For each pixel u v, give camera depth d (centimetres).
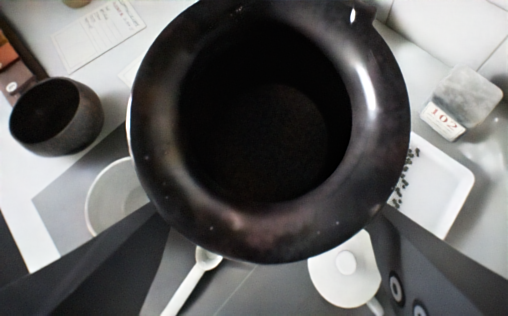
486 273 7.2
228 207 9.1
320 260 33.2
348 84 11.5
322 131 18.3
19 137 45.2
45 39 60.4
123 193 44.0
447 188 42.1
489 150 44.4
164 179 9.1
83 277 6.9
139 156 9.2
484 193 41.8
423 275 7.8
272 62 18.0
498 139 45.1
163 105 10.1
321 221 8.8
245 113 18.6
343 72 11.6
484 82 41.2
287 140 18.1
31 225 43.9
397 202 41.8
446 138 45.2
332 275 32.4
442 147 45.1
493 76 46.0
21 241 42.9
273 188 17.2
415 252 8.2
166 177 9.1
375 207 8.8
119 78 54.8
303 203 9.4
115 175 43.2
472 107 39.6
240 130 18.3
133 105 9.7
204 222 8.7
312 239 8.5
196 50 11.0
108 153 48.2
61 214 44.3
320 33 11.4
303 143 18.0
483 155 44.2
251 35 12.2
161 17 61.0
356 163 9.7
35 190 46.2
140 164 9.1
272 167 17.6
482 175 42.9
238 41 12.3
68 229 43.2
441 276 7.2
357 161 9.7
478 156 44.2
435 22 47.4
